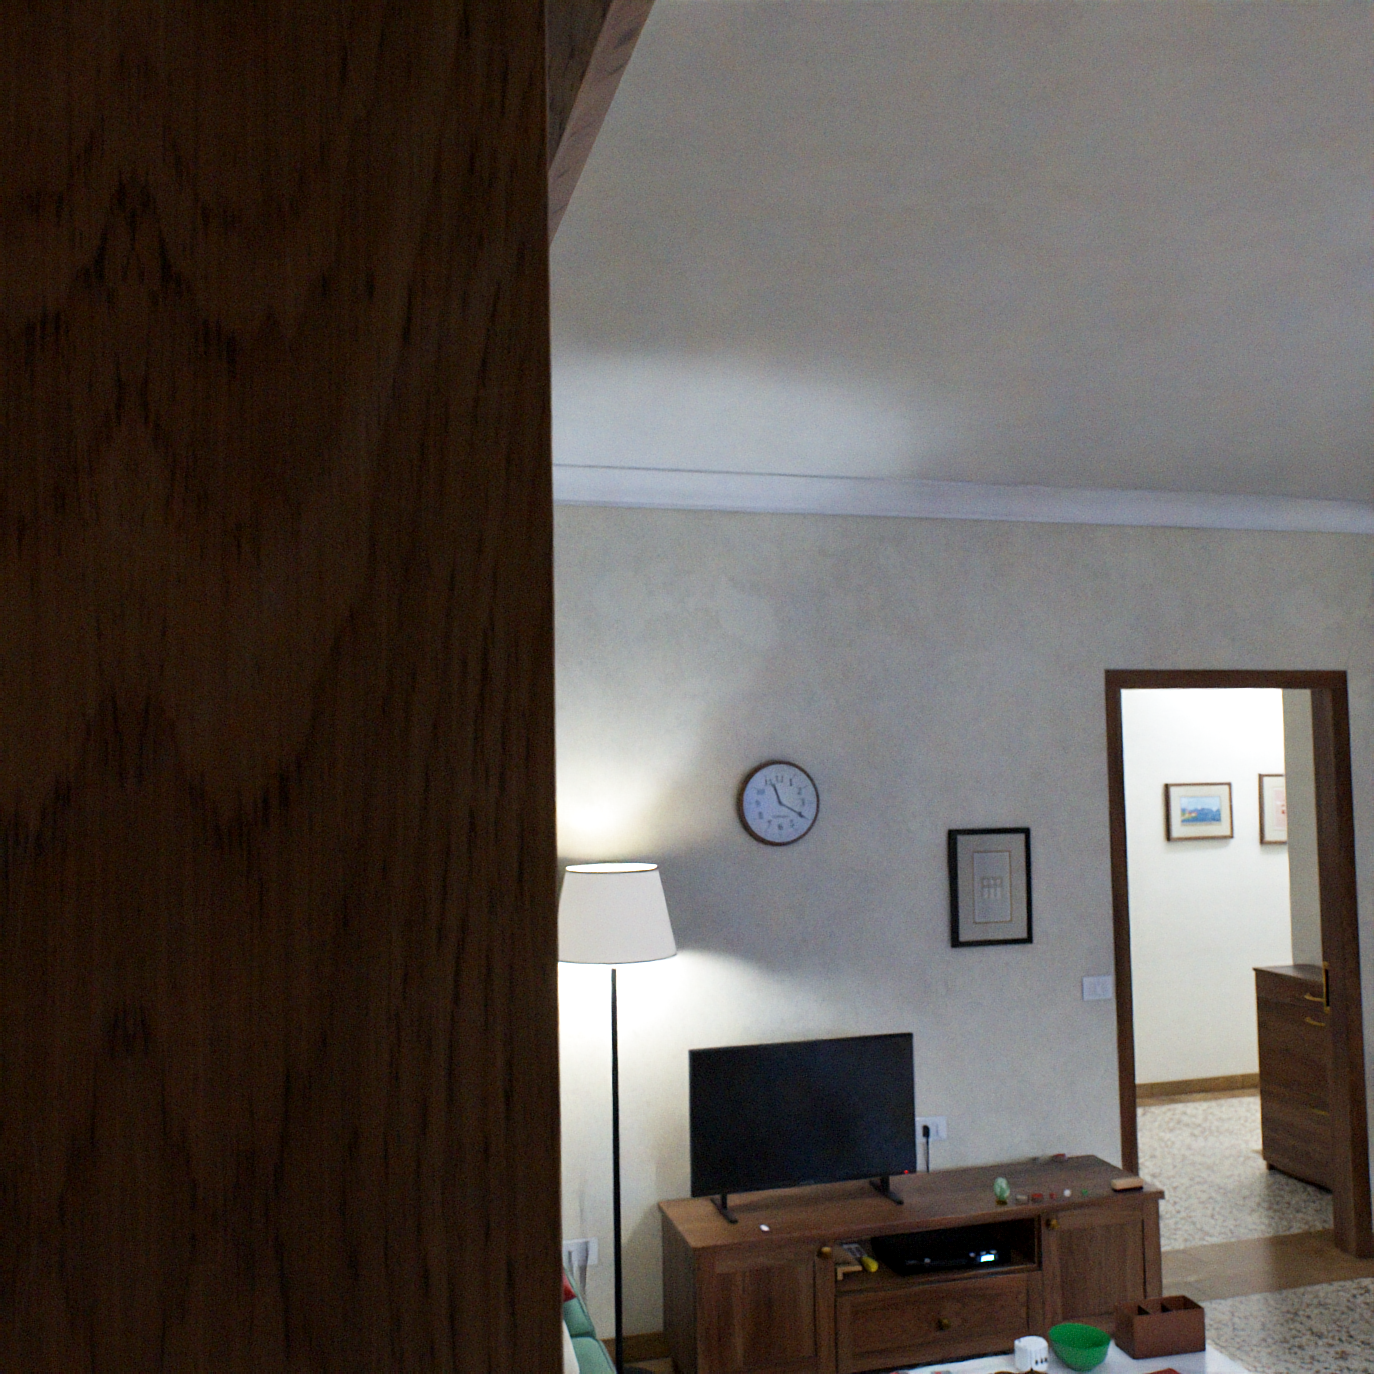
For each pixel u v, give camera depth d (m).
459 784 0.313
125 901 0.292
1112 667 4.639
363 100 0.316
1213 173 2.107
